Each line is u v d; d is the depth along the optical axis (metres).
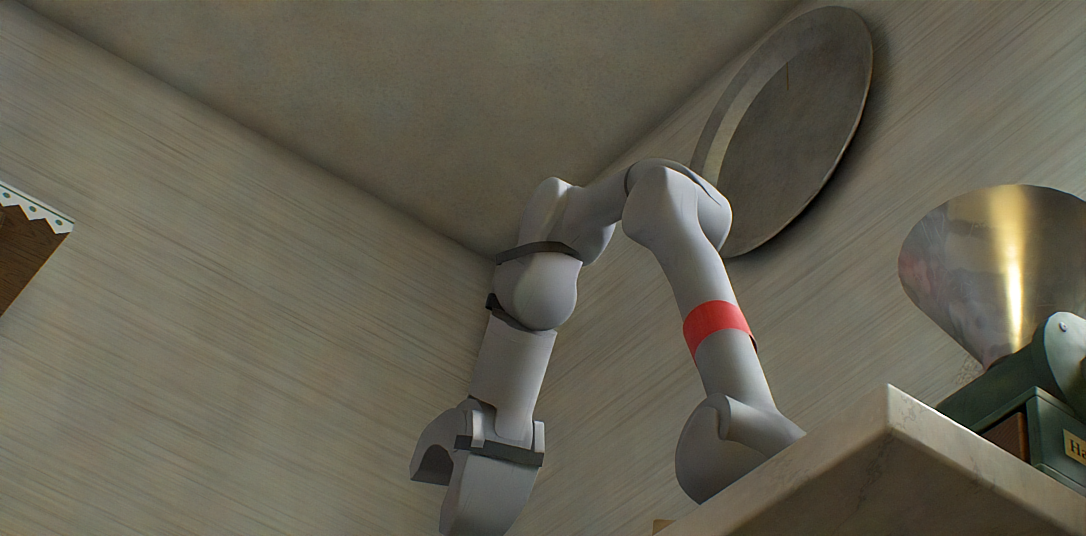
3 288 2.797
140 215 3.180
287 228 3.368
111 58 3.317
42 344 2.929
